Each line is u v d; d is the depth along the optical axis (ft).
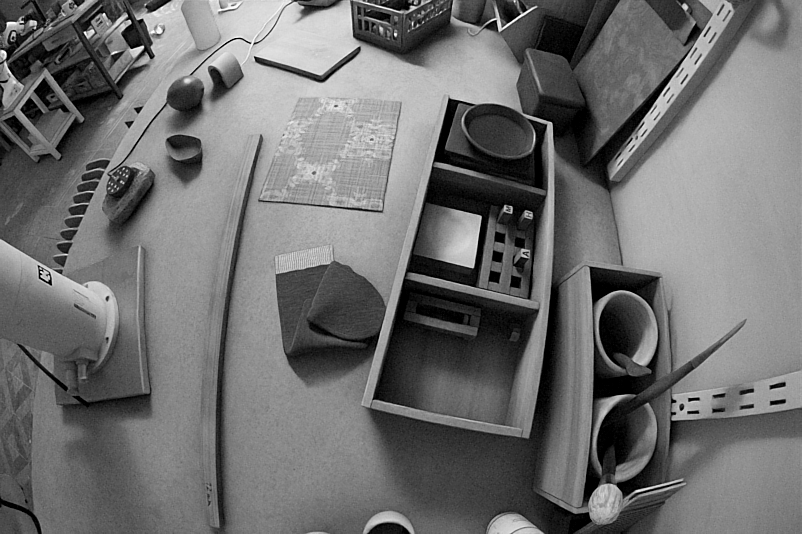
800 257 0.401
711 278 0.746
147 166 1.304
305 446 1.000
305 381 1.081
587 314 0.869
